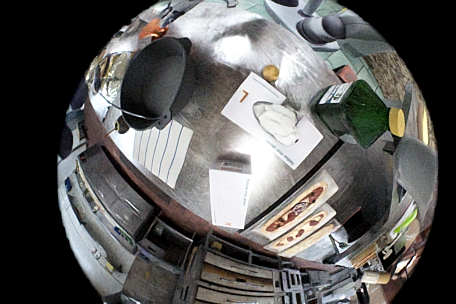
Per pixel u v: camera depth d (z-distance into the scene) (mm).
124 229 964
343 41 389
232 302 985
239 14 137
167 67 231
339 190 447
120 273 632
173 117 328
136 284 753
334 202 481
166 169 422
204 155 393
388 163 163
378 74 470
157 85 259
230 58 243
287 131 248
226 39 204
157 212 1938
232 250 2090
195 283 1004
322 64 225
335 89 197
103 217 869
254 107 253
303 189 441
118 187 1214
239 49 226
